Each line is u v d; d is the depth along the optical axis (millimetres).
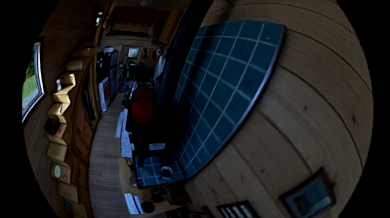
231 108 311
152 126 398
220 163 380
